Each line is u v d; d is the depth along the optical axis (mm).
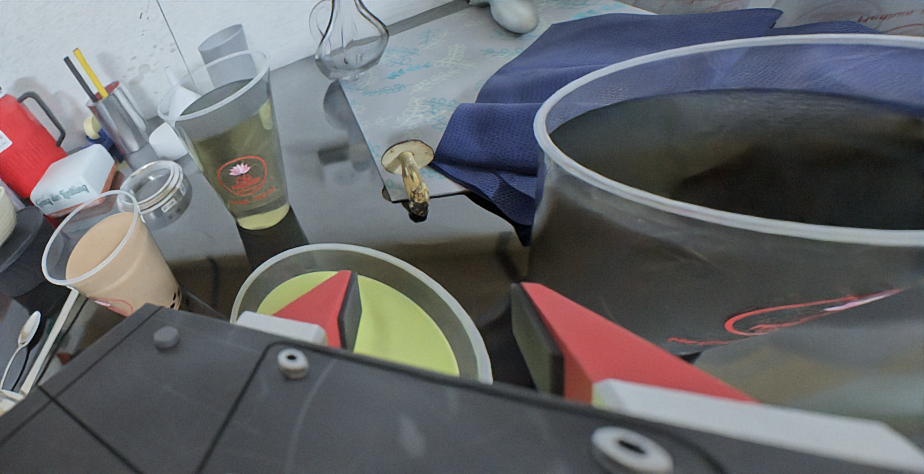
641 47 213
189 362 59
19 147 572
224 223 321
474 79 281
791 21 179
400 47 378
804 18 176
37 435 50
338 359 51
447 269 189
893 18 151
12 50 637
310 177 305
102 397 55
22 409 57
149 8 506
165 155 476
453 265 189
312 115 376
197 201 372
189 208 370
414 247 208
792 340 108
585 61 222
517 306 75
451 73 302
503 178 202
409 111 295
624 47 219
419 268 198
